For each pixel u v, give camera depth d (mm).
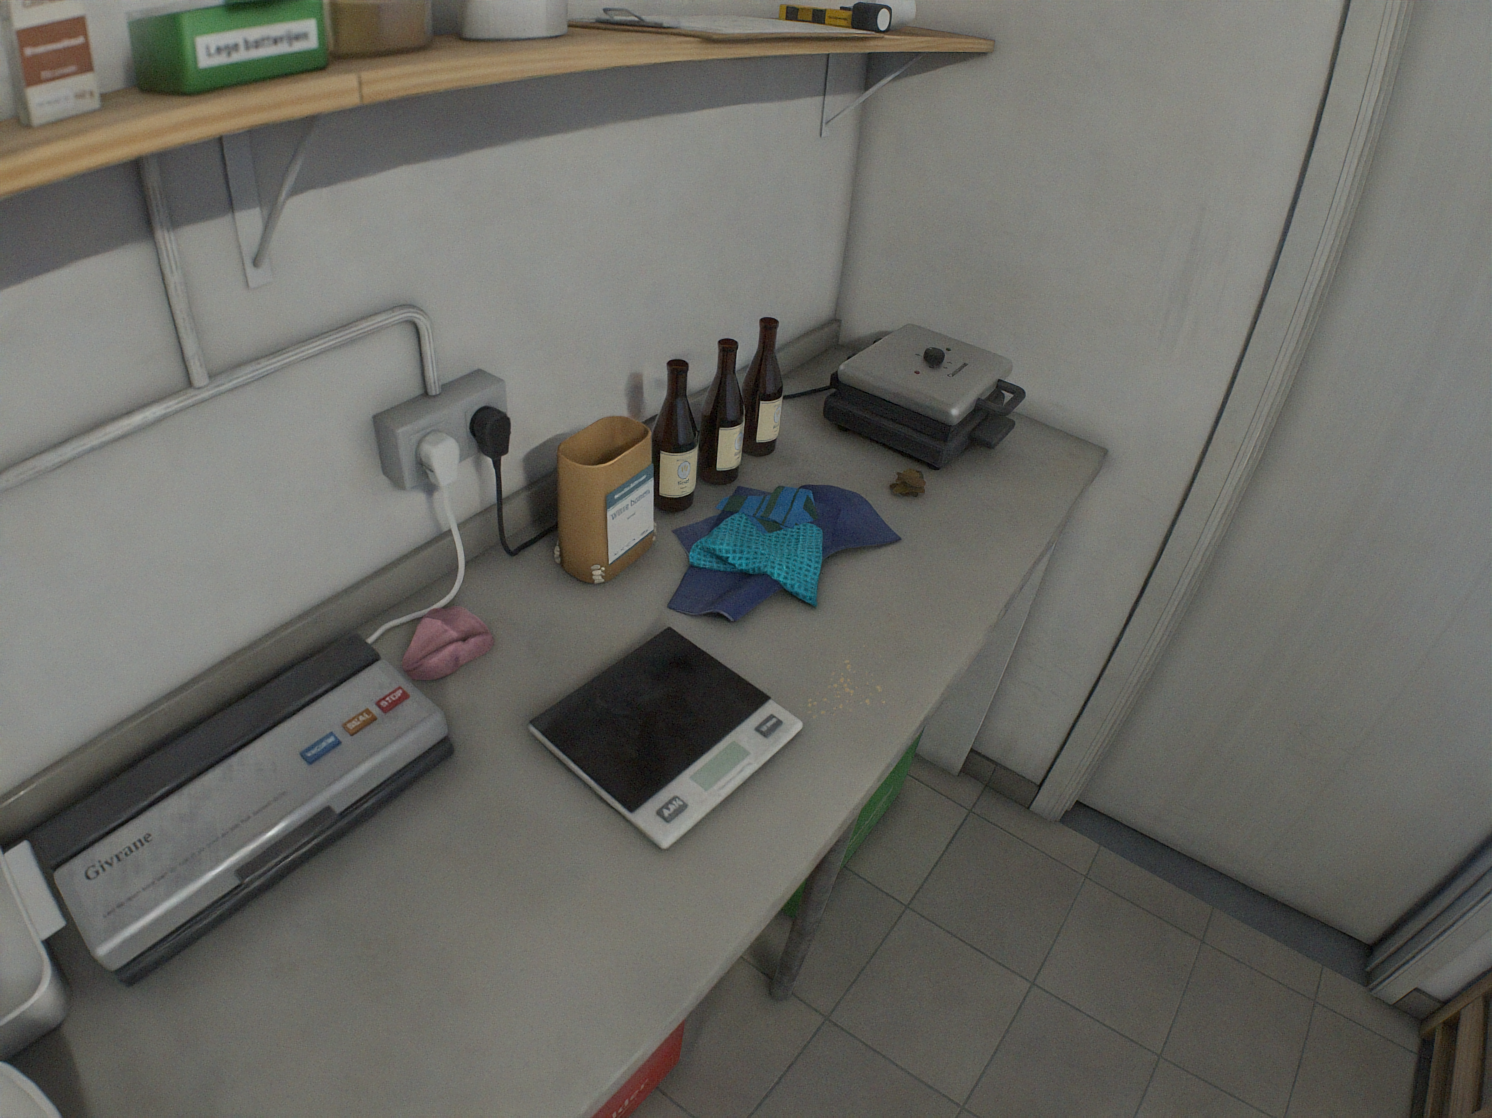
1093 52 1027
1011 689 1647
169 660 730
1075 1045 1285
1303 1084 1147
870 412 1235
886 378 1194
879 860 1639
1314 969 1344
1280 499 1191
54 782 645
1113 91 1036
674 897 658
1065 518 1140
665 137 983
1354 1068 1149
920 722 825
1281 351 1024
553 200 889
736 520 1069
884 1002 1381
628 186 971
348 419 799
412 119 708
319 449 785
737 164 1117
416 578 944
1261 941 1417
